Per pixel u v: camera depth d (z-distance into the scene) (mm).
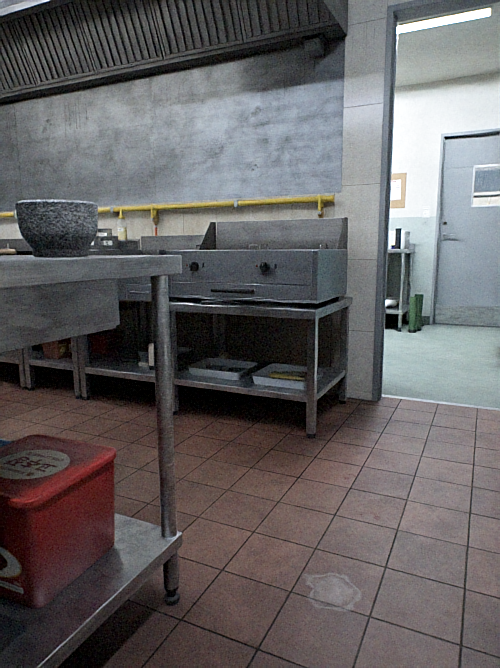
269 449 2119
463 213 5250
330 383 2437
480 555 1381
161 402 1101
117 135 3250
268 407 2679
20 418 2528
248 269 2257
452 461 1989
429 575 1298
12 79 3410
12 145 3677
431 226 5338
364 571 1316
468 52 4348
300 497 1709
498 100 4878
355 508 1635
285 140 2761
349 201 2665
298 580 1282
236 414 2569
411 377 3281
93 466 1027
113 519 1122
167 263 1031
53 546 949
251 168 2877
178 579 1199
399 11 2416
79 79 3191
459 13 3599
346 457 2033
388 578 1288
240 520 1567
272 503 1670
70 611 932
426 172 5271
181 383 2511
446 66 4681
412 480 1829
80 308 1046
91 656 1046
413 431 2317
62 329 1005
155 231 3184
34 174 3629
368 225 2642
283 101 2729
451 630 1112
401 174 5376
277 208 2851
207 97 2925
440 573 1306
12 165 3711
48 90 3364
